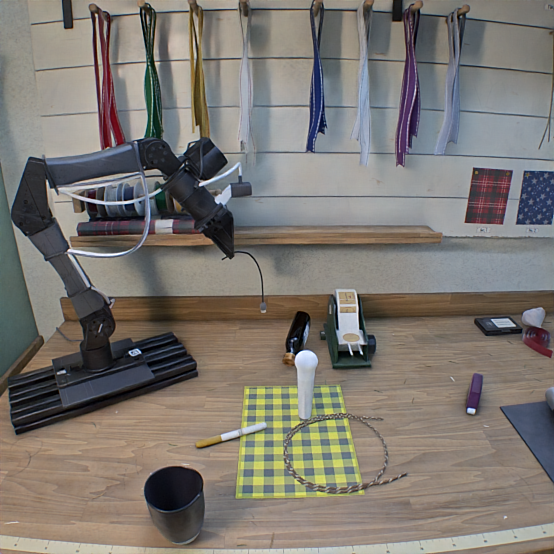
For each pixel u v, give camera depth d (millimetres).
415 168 1053
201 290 1191
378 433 786
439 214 1101
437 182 1067
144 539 582
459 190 1076
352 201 1083
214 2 894
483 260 1177
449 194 1080
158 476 586
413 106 924
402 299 1194
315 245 1148
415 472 701
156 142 773
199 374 969
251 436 787
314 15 900
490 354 1031
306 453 747
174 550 568
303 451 752
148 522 610
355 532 598
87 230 994
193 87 912
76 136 999
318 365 1003
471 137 1024
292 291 1199
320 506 643
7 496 632
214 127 1004
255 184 1060
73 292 794
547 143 1030
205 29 916
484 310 1216
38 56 920
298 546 578
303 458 736
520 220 1110
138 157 768
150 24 845
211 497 659
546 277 1204
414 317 1215
